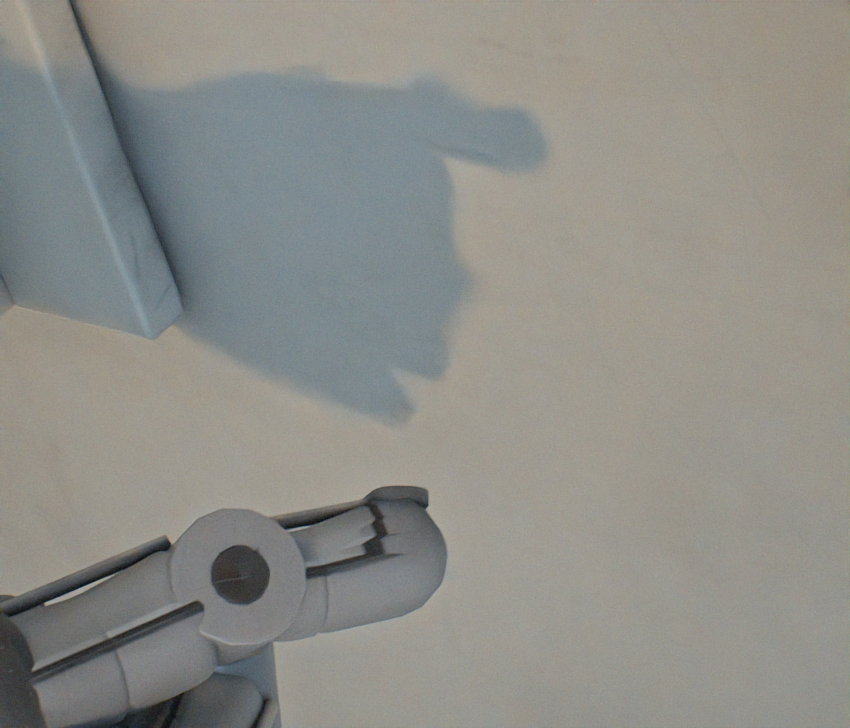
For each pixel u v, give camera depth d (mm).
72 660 172
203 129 444
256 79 418
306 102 412
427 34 372
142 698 178
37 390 603
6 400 624
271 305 477
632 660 481
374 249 433
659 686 481
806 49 313
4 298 524
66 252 485
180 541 182
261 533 186
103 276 480
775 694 450
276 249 459
